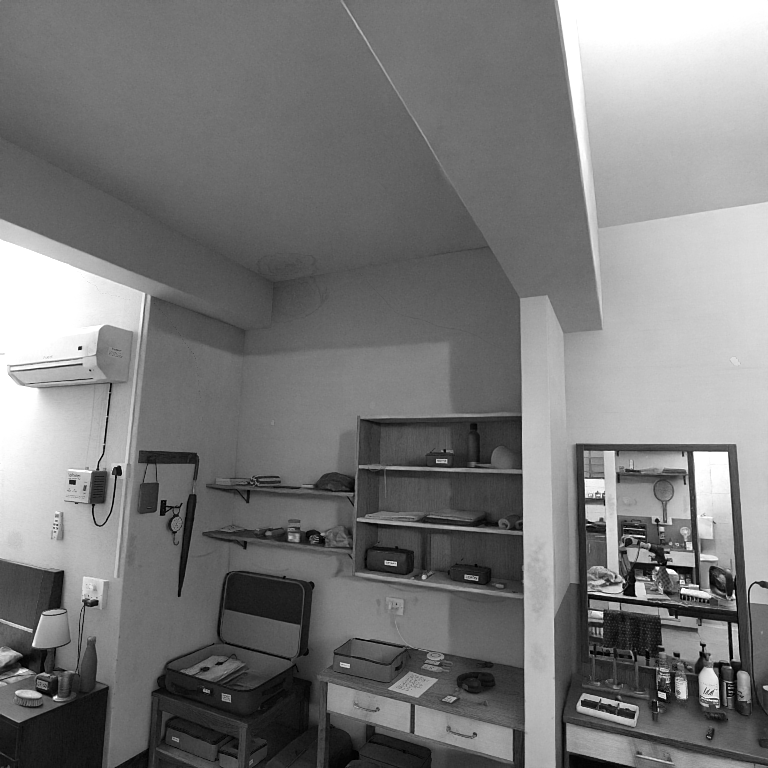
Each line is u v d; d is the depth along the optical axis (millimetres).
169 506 2787
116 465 2667
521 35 781
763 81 1530
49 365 2807
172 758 2525
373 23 768
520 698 2063
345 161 2037
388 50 820
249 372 3436
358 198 2325
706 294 2286
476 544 2573
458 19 756
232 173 2142
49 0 1316
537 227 1424
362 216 2497
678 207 2310
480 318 2756
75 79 1606
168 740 2611
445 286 2879
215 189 2274
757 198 2204
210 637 3090
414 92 914
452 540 2631
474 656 2500
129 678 2566
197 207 2443
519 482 2525
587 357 2478
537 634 1815
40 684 2375
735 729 1785
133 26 1401
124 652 2549
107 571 2625
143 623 2661
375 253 2939
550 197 1261
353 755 2582
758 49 1411
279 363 3331
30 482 3050
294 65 1538
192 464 3026
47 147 1974
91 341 2646
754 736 1735
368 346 3046
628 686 2113
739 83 1543
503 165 1132
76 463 2874
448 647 2563
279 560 3099
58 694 2315
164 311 2883
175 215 2529
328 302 3229
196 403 3076
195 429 3060
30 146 1968
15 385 3287
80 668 2610
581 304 2088
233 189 2271
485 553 2546
